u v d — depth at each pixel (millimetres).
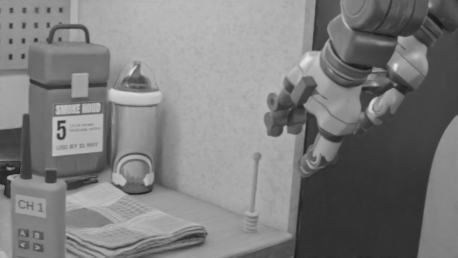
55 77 1142
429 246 599
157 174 1201
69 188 1127
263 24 1004
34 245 766
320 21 971
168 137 1172
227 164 1081
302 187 1011
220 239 962
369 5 712
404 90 910
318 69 810
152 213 1002
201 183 1126
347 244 1118
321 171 1033
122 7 1228
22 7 1235
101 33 1278
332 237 1085
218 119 1086
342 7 759
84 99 1182
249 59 1029
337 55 782
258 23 1010
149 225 946
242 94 1045
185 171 1150
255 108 1030
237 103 1054
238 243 951
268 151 1020
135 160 1112
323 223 1061
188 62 1121
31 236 767
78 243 883
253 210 994
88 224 950
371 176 1130
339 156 1058
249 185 1052
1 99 1248
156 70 1178
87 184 1166
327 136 828
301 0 952
